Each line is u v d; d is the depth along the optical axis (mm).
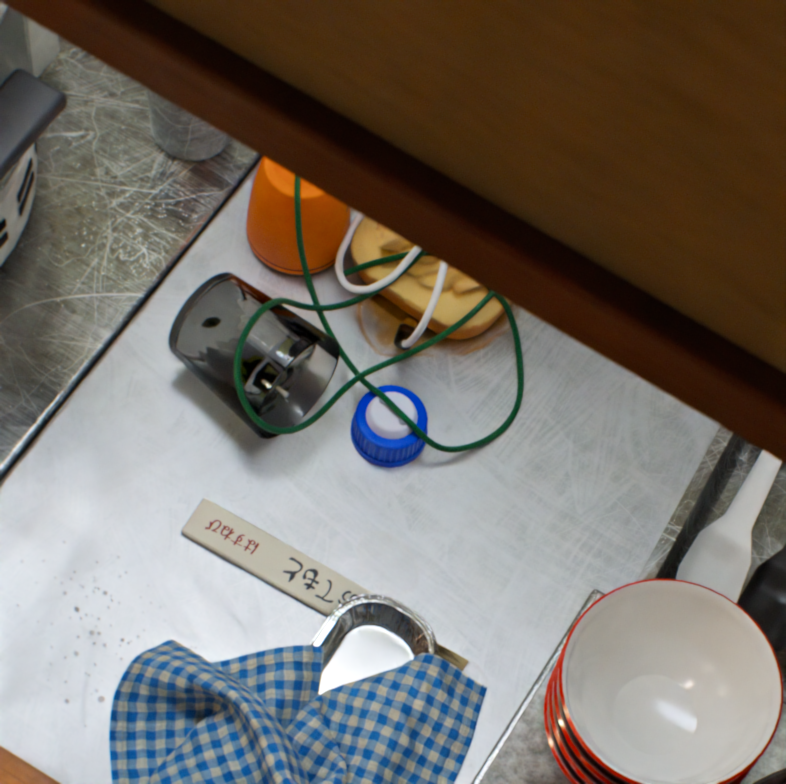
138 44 336
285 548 1387
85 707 1328
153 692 1320
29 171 1400
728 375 323
